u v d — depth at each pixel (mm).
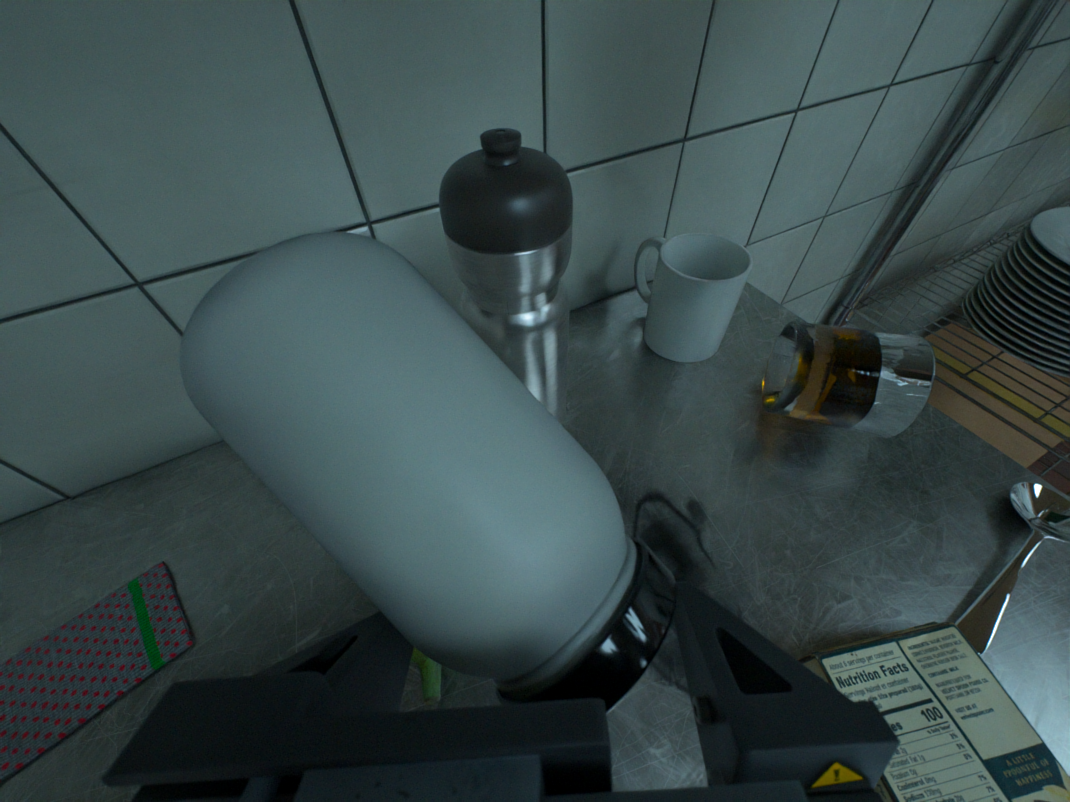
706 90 387
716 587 298
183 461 376
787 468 356
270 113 256
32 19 196
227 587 307
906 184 669
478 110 309
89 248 258
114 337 296
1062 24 580
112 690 265
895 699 227
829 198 595
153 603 297
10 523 343
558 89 325
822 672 238
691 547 316
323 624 290
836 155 538
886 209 693
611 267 482
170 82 229
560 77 320
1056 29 581
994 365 970
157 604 297
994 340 732
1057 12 557
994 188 842
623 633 107
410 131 298
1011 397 910
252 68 240
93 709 259
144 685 270
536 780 68
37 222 240
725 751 96
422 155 312
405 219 337
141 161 244
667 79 362
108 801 236
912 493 339
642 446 373
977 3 476
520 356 279
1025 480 343
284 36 237
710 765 109
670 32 337
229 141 256
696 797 68
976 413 887
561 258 241
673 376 424
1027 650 270
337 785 70
